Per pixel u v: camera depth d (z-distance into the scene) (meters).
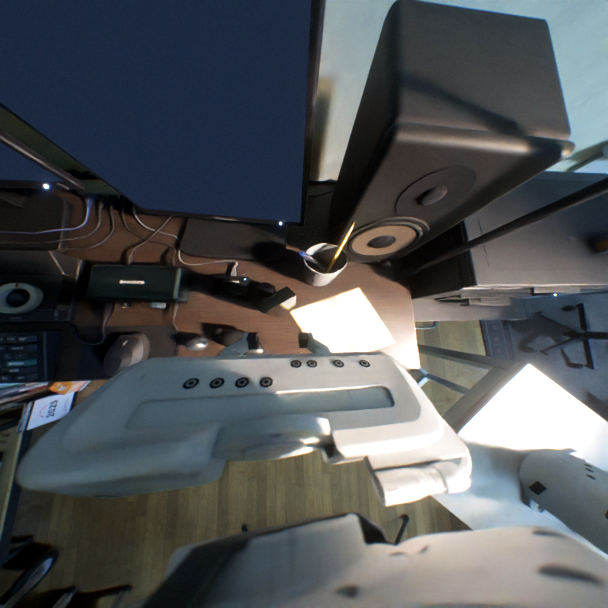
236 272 0.368
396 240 0.281
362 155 0.187
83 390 0.967
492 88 0.136
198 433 0.068
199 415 0.080
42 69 0.132
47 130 0.178
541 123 0.133
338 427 0.077
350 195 0.222
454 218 0.219
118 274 0.313
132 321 0.346
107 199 0.385
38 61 0.128
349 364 0.120
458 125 0.131
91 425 0.068
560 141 0.132
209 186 0.241
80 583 0.833
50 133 0.181
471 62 0.140
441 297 0.417
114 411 0.076
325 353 0.131
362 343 0.364
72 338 0.334
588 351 1.057
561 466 0.305
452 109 0.130
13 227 0.347
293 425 0.067
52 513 0.870
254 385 0.096
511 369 0.378
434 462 0.077
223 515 0.911
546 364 1.147
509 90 0.137
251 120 0.158
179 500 0.910
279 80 0.130
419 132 0.127
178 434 0.067
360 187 0.184
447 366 1.110
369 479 0.979
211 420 0.078
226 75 0.129
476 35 0.145
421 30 0.142
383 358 0.129
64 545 0.853
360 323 0.370
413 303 0.451
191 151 0.191
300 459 0.975
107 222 0.376
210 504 0.915
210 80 0.133
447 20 0.146
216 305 0.361
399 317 0.380
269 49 0.116
